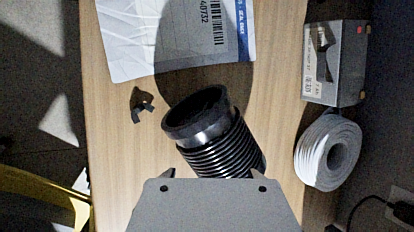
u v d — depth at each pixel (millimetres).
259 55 433
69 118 973
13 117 886
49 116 939
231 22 384
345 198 637
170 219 152
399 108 507
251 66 430
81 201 852
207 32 369
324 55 398
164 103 375
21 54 856
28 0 835
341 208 649
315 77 454
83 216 866
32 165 947
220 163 319
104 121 342
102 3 304
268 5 419
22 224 696
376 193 560
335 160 552
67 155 999
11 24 830
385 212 535
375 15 540
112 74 328
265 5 416
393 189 517
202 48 371
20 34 844
